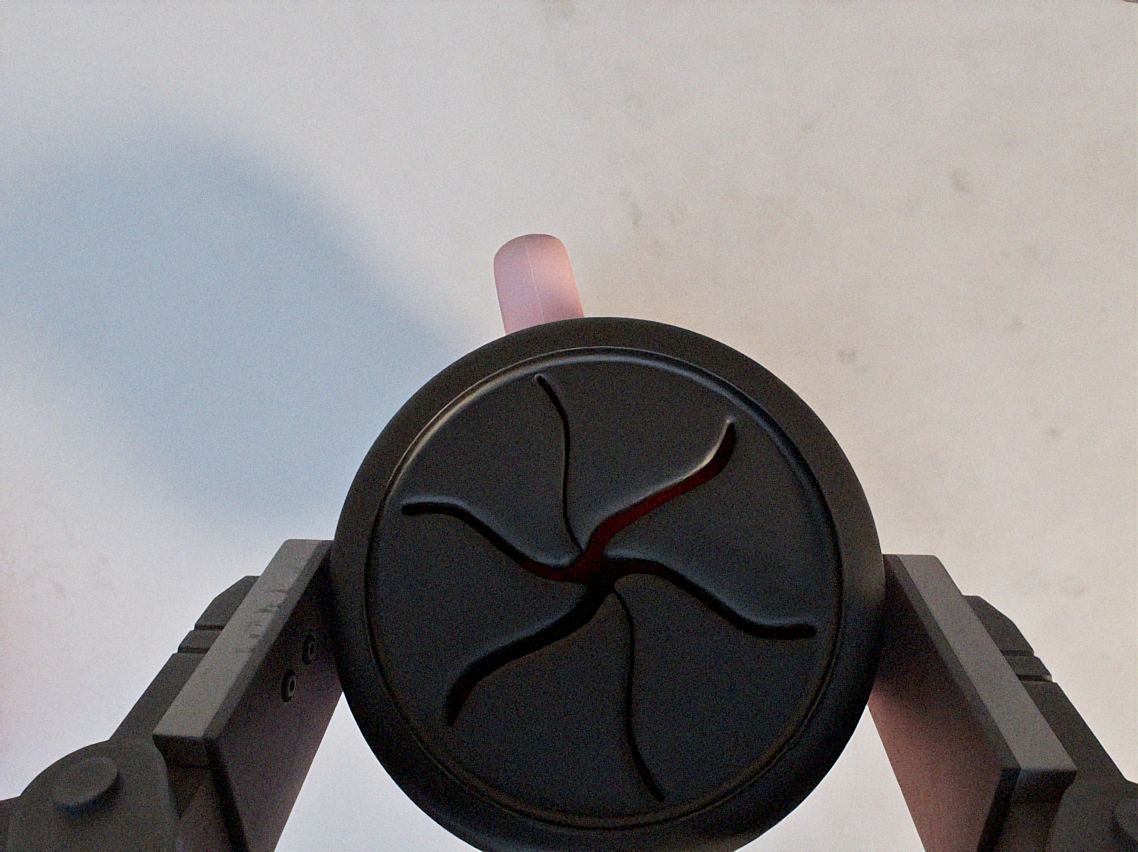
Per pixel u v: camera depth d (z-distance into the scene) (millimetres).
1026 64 204
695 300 218
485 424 103
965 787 77
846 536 93
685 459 99
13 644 248
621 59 213
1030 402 213
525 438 102
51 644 247
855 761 227
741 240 215
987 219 209
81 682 247
